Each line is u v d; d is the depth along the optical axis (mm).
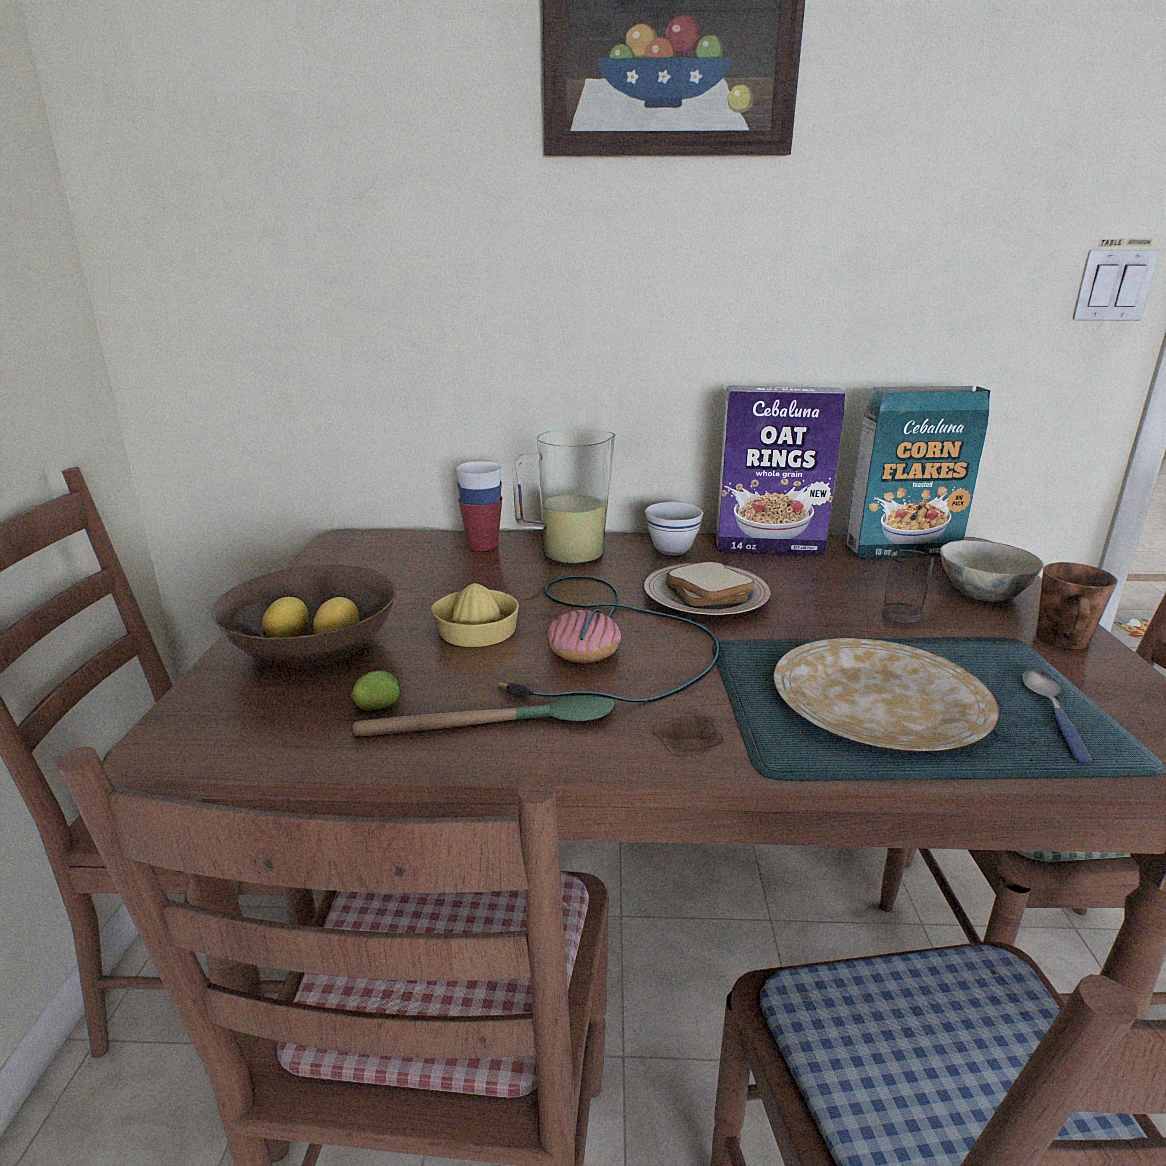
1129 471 1493
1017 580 1204
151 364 1484
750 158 1315
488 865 581
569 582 1327
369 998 930
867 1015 910
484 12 1246
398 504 1579
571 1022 923
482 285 1409
